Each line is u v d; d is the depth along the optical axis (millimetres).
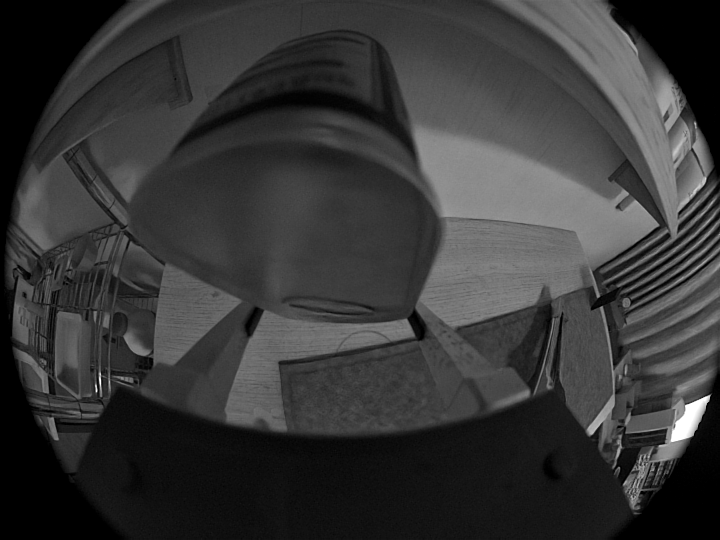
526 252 347
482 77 130
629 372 510
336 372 224
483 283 303
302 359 228
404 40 104
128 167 133
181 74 79
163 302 218
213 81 105
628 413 336
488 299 293
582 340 287
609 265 803
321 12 76
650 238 475
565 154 203
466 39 97
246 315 72
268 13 66
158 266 344
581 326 300
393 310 93
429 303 277
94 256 142
